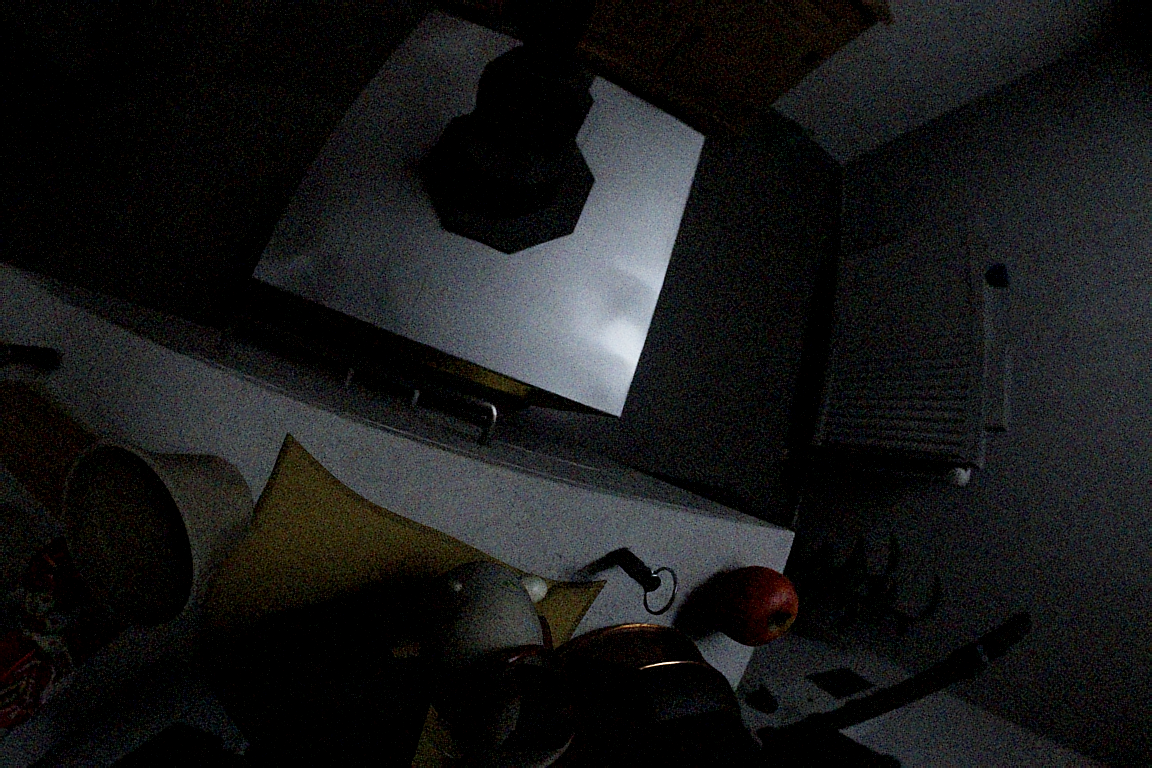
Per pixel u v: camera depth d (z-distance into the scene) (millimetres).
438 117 409
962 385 774
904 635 764
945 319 865
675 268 1257
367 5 918
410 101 397
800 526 1289
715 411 1290
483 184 369
